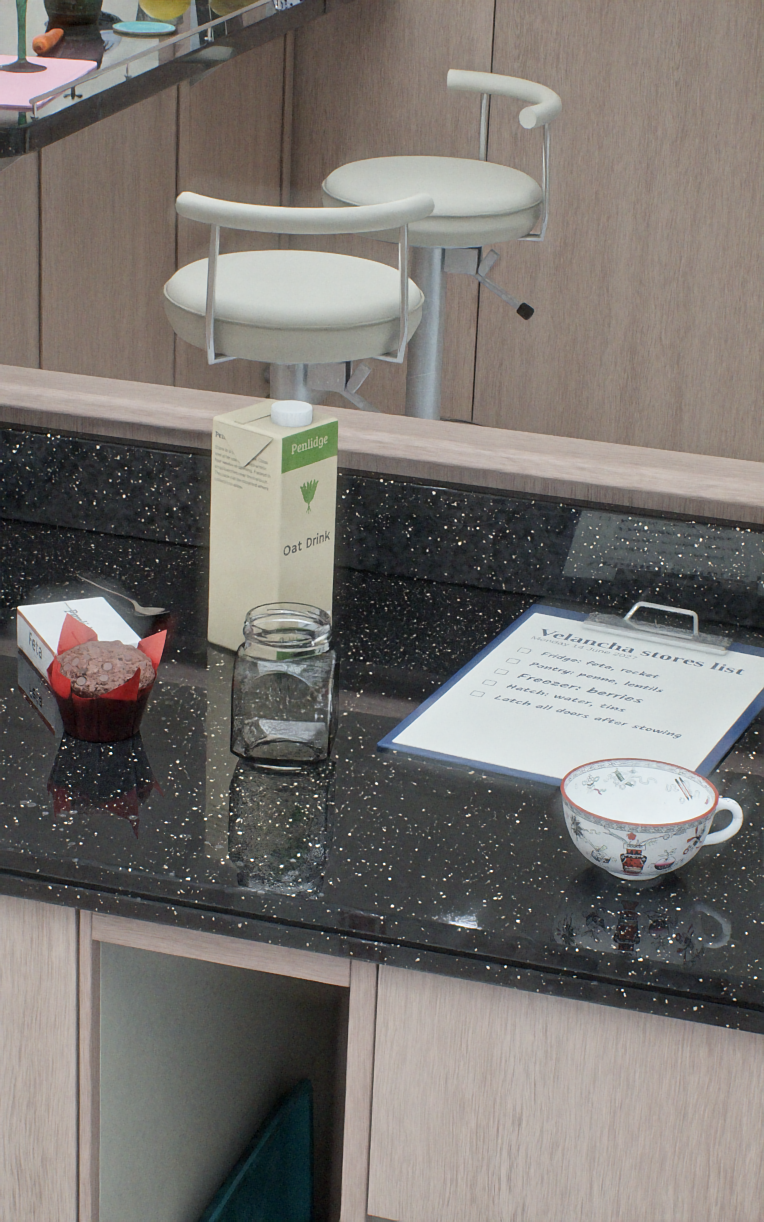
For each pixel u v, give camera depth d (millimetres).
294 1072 2392
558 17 4979
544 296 5169
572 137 5048
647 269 5092
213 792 1909
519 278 5171
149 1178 2042
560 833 1870
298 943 1777
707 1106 1745
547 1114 1783
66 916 1842
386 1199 1843
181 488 2349
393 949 1757
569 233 5112
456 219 4349
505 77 4579
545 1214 1810
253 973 2227
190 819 1868
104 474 2366
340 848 1836
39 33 4120
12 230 4027
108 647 1980
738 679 2124
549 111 4367
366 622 2218
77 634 2020
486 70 5053
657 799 1851
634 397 5185
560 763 1965
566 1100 1775
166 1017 2026
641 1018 1738
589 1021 1750
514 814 1895
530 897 1780
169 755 1964
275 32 4372
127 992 1933
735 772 1974
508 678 2108
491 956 1738
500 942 1732
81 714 1965
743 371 5104
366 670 2124
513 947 1730
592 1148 1781
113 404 2331
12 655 2125
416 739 1995
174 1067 2061
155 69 3896
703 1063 1736
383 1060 1806
